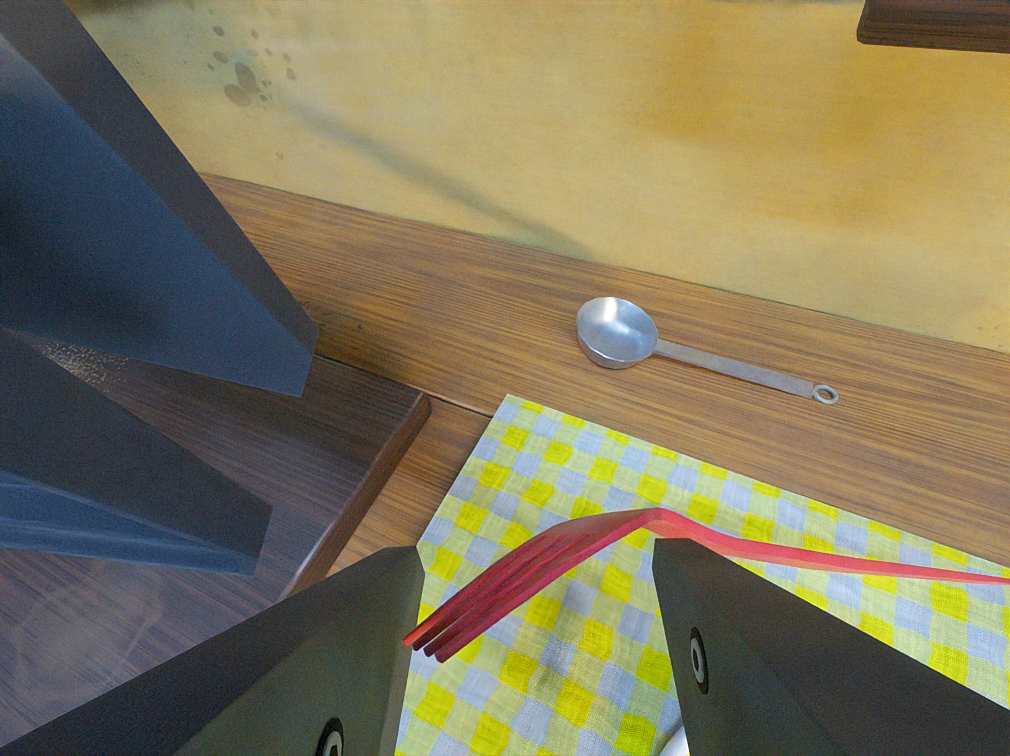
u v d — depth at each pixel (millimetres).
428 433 305
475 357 337
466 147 364
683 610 82
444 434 303
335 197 465
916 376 296
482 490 277
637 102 291
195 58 418
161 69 445
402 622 96
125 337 77
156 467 51
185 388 315
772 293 341
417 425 298
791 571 237
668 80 276
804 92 253
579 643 227
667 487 268
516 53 301
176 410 305
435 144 374
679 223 334
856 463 267
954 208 261
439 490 281
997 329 294
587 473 277
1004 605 220
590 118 310
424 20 311
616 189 336
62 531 53
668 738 204
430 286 384
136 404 311
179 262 68
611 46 276
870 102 245
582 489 272
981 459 262
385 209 447
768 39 244
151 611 234
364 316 371
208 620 229
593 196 347
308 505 259
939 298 296
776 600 66
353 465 270
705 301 347
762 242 318
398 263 404
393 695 89
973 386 288
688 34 257
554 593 241
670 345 310
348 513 259
